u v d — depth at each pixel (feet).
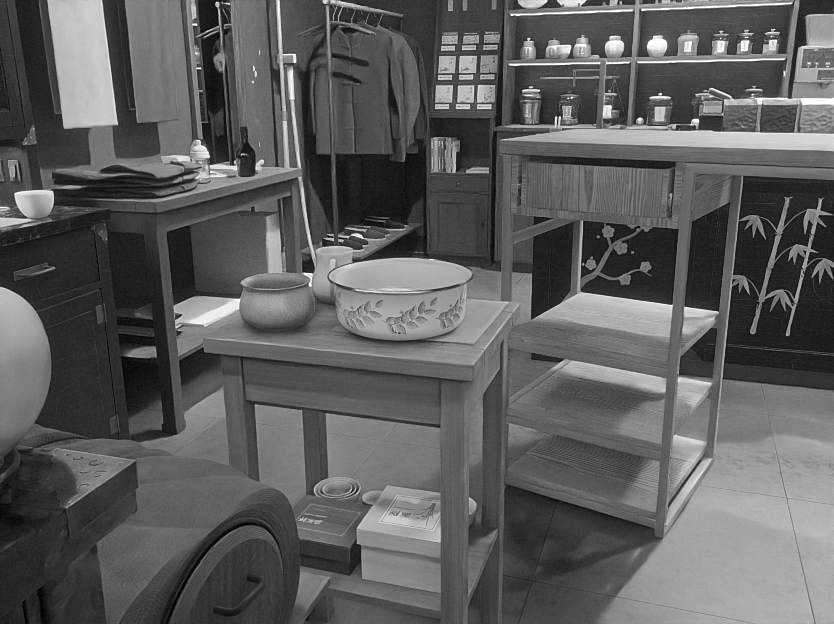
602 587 6.111
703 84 15.039
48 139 9.010
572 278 8.350
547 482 7.269
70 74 8.771
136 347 9.001
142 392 9.988
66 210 7.417
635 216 6.221
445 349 4.003
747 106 9.396
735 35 14.666
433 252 16.590
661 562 6.421
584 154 6.336
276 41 13.673
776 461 8.081
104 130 9.845
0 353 1.614
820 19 13.355
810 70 13.462
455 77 16.007
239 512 2.900
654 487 7.150
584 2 15.311
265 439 8.649
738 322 9.995
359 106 14.281
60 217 7.042
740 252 9.771
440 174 16.103
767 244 9.653
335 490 5.379
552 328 7.206
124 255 10.369
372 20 16.714
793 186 9.400
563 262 10.486
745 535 6.793
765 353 9.972
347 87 14.273
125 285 10.434
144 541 2.657
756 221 9.621
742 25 14.590
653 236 10.041
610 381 7.917
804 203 9.411
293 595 3.376
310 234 15.496
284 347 4.096
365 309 4.041
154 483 2.993
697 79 15.049
